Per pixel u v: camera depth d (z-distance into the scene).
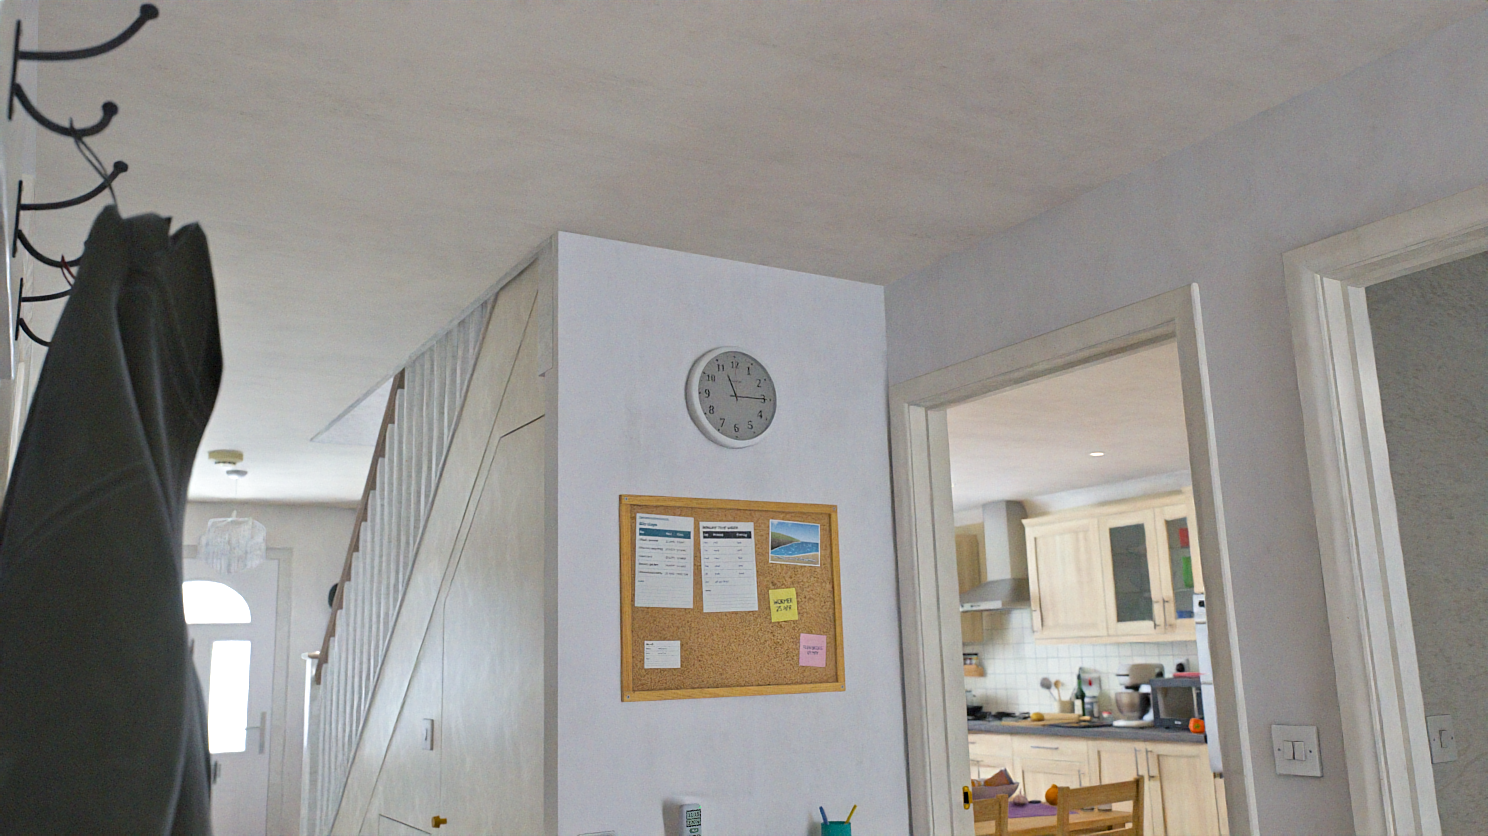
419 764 3.400
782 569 2.839
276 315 3.285
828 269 3.035
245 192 2.438
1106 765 6.439
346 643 4.360
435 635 3.362
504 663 2.858
